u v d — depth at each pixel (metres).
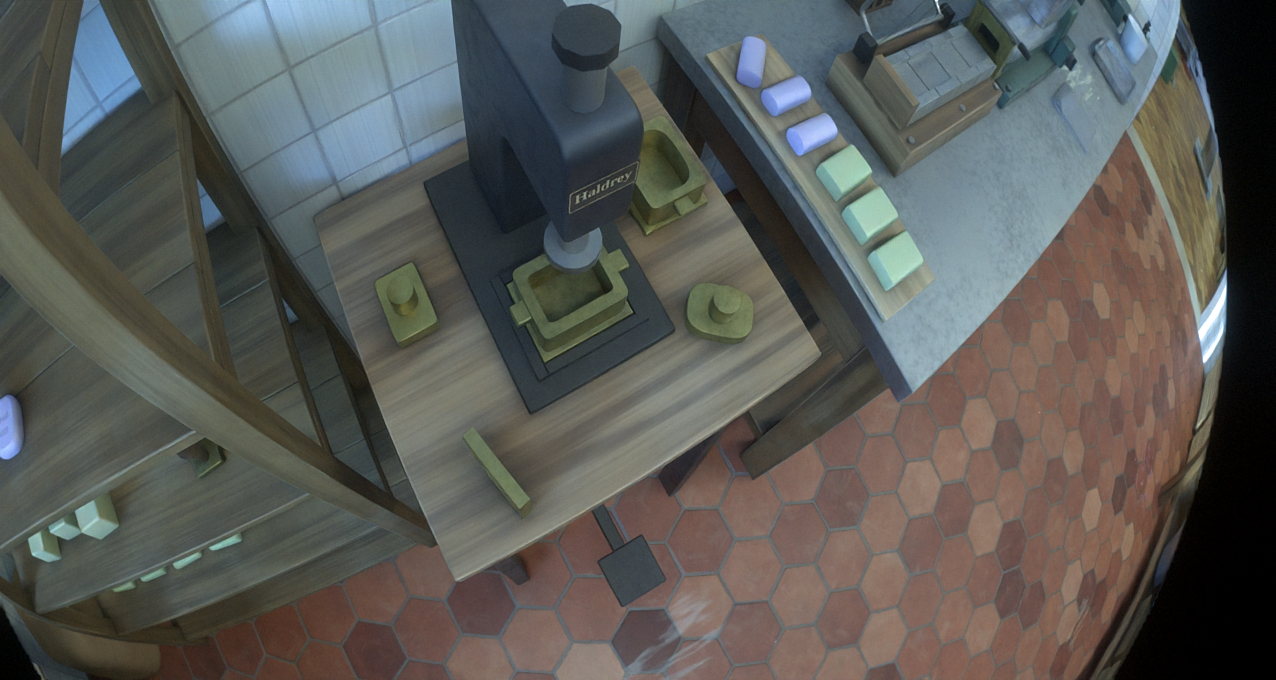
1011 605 1.401
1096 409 1.668
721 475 1.599
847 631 1.419
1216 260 2.103
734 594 1.471
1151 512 1.437
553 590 1.467
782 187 0.955
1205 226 2.203
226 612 1.239
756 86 0.994
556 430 0.734
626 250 0.816
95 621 0.791
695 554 1.514
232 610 1.244
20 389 0.438
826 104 1.015
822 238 0.909
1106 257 1.951
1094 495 1.526
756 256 0.834
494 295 0.784
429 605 1.432
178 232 0.525
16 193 0.190
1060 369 1.736
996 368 1.736
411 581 1.454
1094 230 2.004
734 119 1.003
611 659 1.398
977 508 1.548
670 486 1.513
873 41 0.938
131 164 0.556
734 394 0.758
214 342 0.496
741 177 1.119
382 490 0.999
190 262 0.514
